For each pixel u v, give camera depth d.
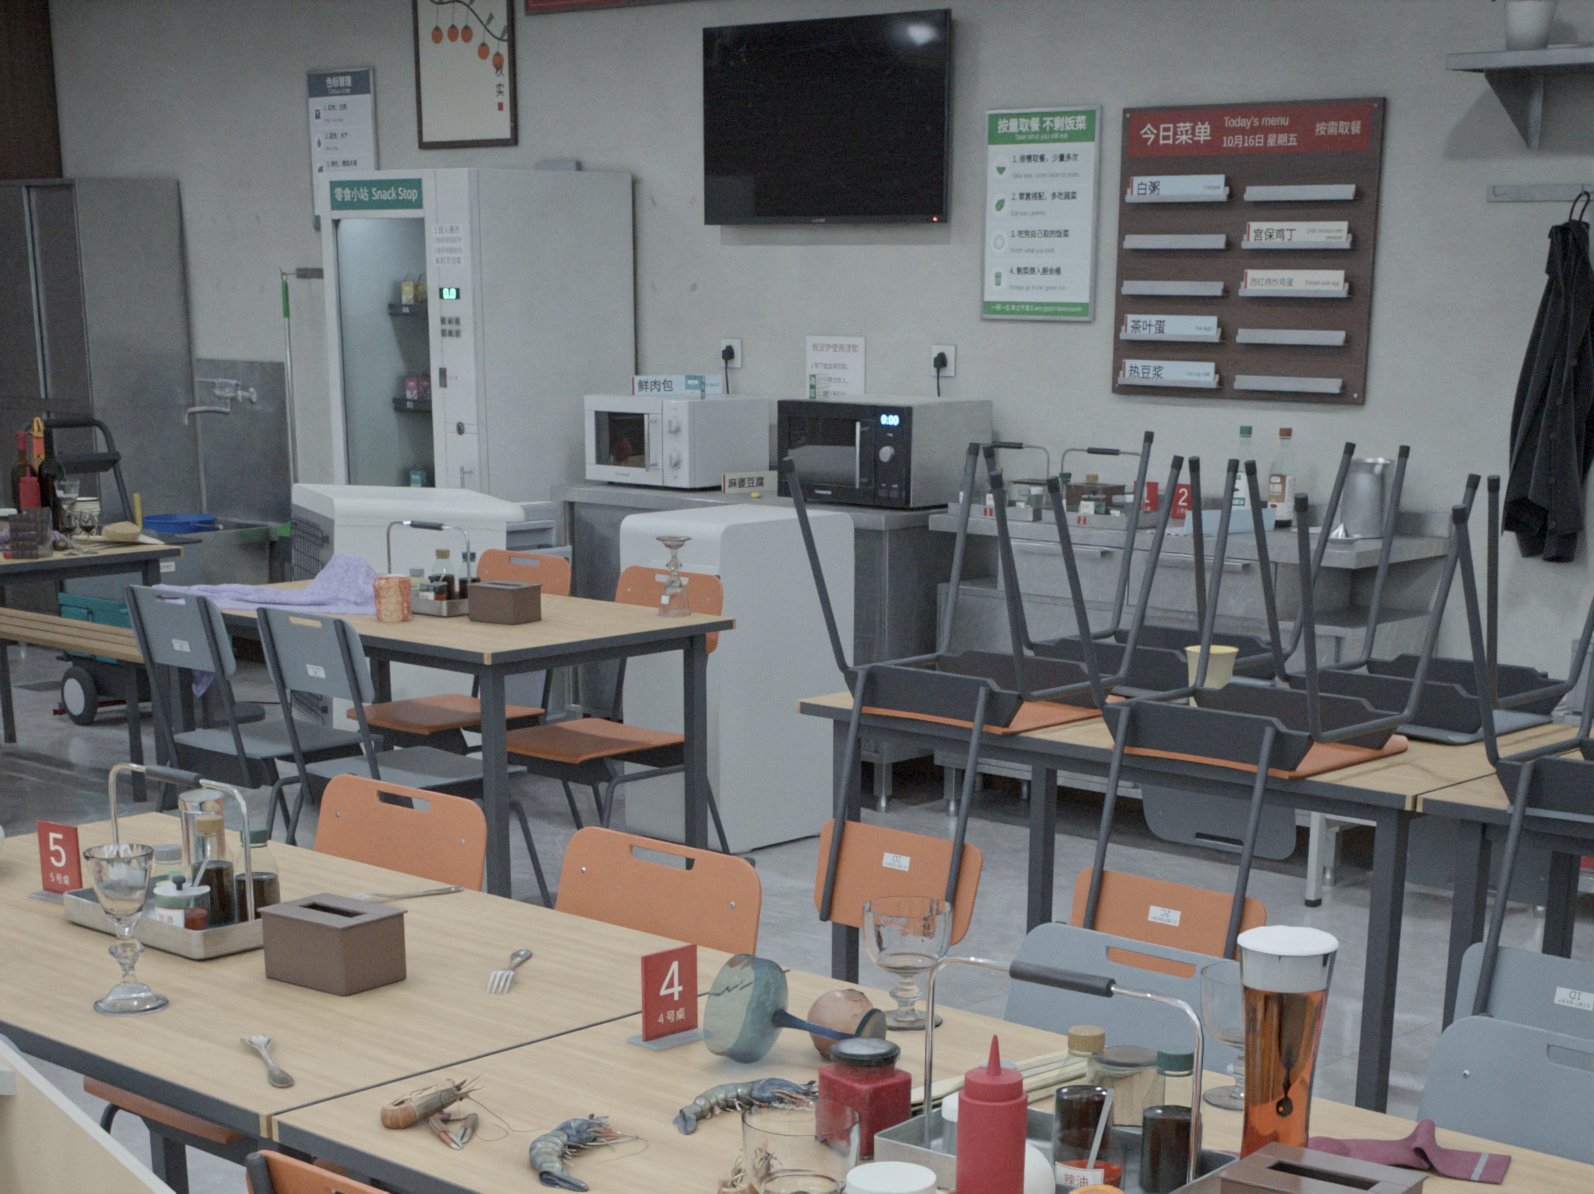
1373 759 4.257
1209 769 4.231
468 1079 2.612
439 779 5.661
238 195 9.673
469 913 3.267
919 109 7.355
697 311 8.231
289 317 9.495
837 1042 2.396
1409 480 6.677
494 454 8.099
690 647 5.907
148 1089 2.638
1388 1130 2.463
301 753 5.745
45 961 3.044
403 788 3.709
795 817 7.108
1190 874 6.780
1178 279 6.983
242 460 10.028
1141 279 7.062
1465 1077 2.606
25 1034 2.783
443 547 7.078
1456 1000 3.898
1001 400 7.501
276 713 9.133
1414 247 6.517
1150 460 7.201
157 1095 2.629
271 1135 2.517
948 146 7.337
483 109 8.664
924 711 4.592
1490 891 4.899
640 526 6.852
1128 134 6.983
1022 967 2.272
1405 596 6.763
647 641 5.722
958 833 4.501
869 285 7.733
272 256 9.621
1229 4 6.709
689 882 3.329
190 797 3.319
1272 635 4.603
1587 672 6.120
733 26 7.751
